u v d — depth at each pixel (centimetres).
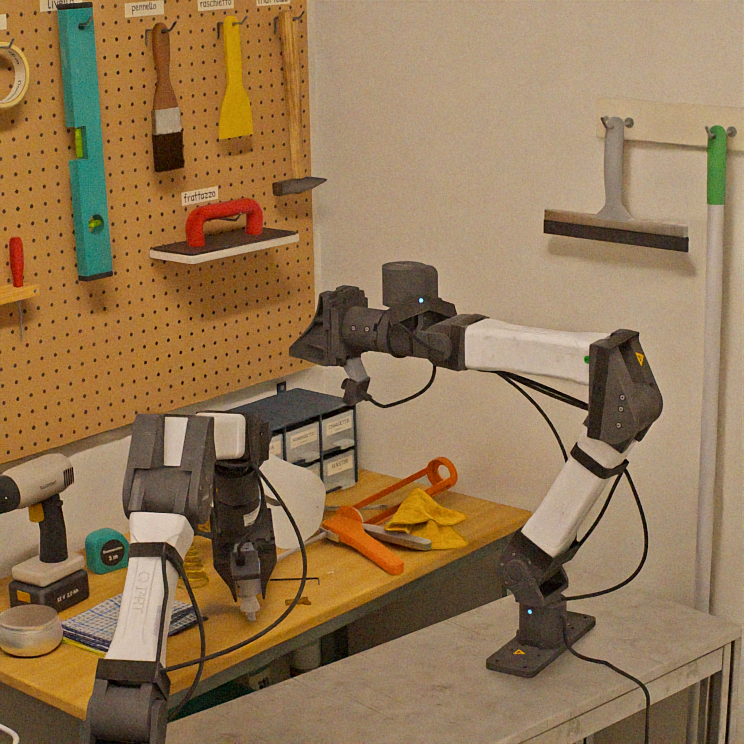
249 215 262.4
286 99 267.9
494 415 270.5
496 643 221.2
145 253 254.0
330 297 222.3
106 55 241.6
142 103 248.6
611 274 249.8
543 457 265.7
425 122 266.7
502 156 258.3
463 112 261.3
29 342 239.3
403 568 243.1
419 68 265.1
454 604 285.1
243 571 216.0
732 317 237.6
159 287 257.4
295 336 283.1
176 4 250.5
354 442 281.3
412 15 263.7
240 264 270.3
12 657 216.8
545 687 207.8
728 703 226.2
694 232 238.7
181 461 188.9
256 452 214.1
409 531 255.7
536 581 214.3
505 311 264.5
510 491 271.7
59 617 229.7
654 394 205.7
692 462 247.4
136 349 255.7
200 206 254.3
